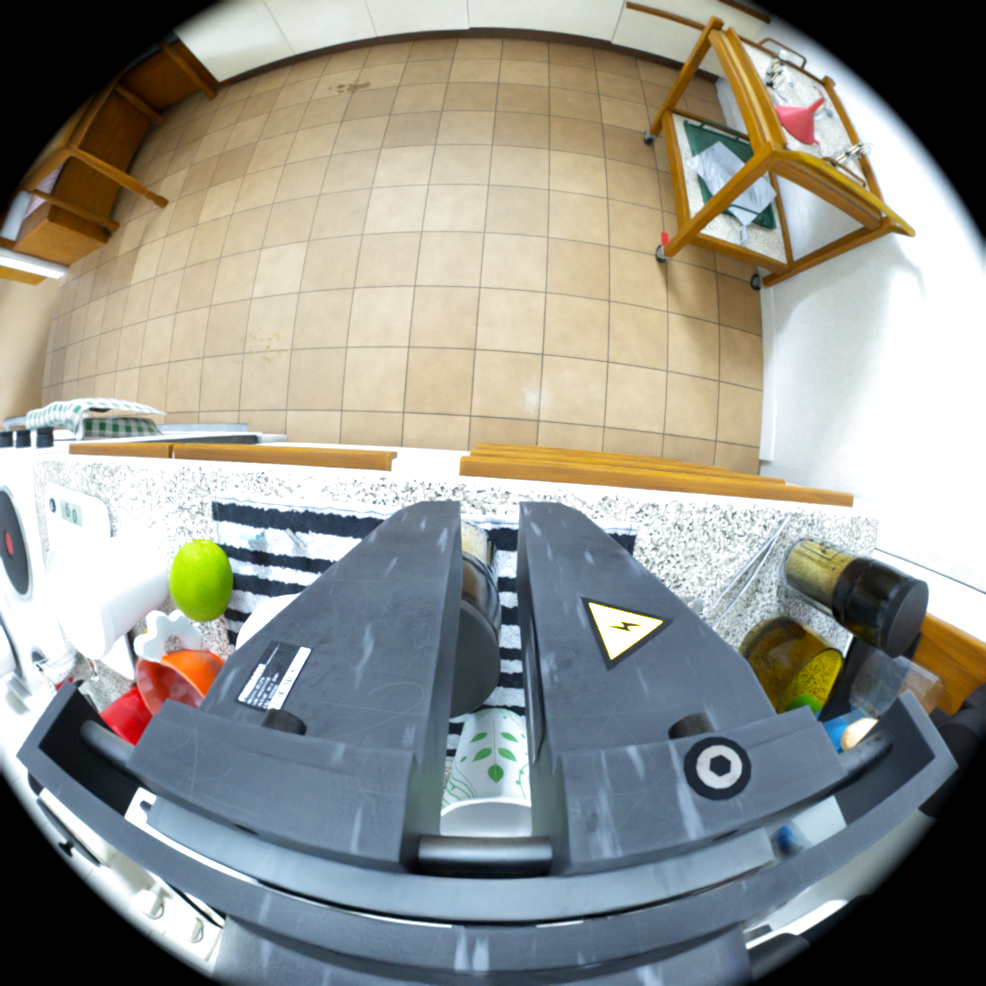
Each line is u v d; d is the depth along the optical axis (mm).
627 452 1166
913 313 438
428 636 59
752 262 868
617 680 50
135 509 282
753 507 271
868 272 552
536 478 317
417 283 1102
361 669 52
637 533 275
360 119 990
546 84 950
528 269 1090
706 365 1118
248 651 53
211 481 276
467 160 1027
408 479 275
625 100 950
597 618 62
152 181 998
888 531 279
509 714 287
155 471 276
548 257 1082
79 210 733
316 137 1002
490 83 956
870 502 620
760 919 149
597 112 971
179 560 231
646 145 990
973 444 320
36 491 285
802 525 272
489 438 1169
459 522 99
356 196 1052
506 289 1101
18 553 294
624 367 1128
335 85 949
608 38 775
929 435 448
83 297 1085
